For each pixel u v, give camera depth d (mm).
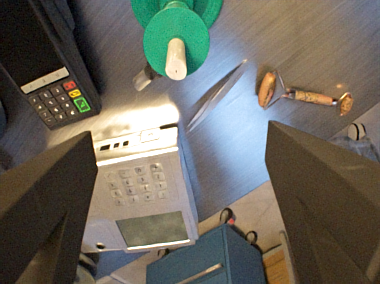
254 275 1678
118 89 362
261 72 356
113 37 321
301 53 340
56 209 50
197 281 1579
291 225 60
